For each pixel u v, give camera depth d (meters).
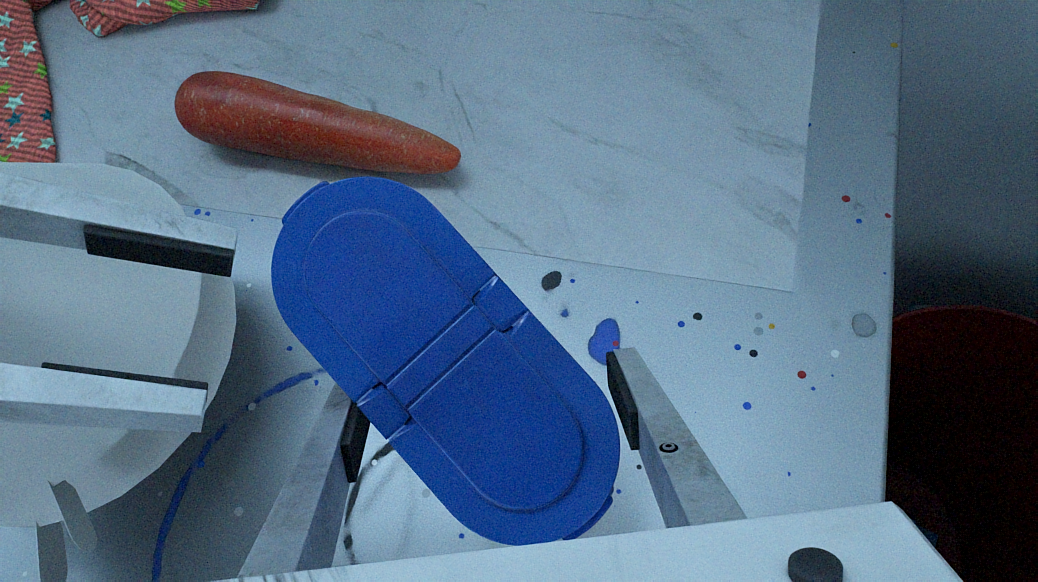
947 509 1.103
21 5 0.499
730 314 0.357
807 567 0.090
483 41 0.452
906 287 0.880
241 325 0.388
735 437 0.331
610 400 0.346
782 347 0.346
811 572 0.089
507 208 0.398
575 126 0.415
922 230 0.781
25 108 0.469
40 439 0.268
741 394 0.339
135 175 0.330
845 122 0.395
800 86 0.408
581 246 0.382
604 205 0.391
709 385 0.343
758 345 0.348
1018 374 0.818
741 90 0.412
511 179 0.405
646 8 0.447
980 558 1.014
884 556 0.093
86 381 0.159
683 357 0.350
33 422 0.163
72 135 0.461
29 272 0.259
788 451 0.326
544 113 0.422
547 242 0.386
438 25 0.462
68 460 0.274
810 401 0.334
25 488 0.273
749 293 0.360
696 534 0.100
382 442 0.351
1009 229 0.747
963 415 0.941
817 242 0.367
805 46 0.419
